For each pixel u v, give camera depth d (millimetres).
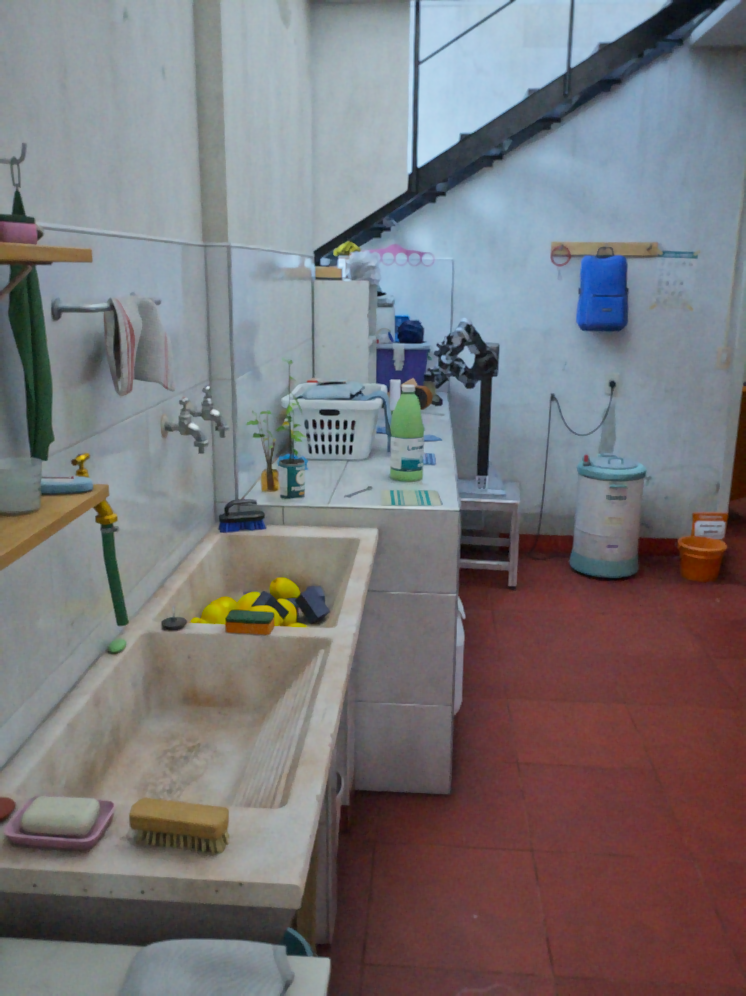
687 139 4418
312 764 1287
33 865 1064
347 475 2841
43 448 1285
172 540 2093
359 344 3930
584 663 3607
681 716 3182
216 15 2173
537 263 4625
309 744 1341
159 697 1783
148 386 1886
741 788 2740
